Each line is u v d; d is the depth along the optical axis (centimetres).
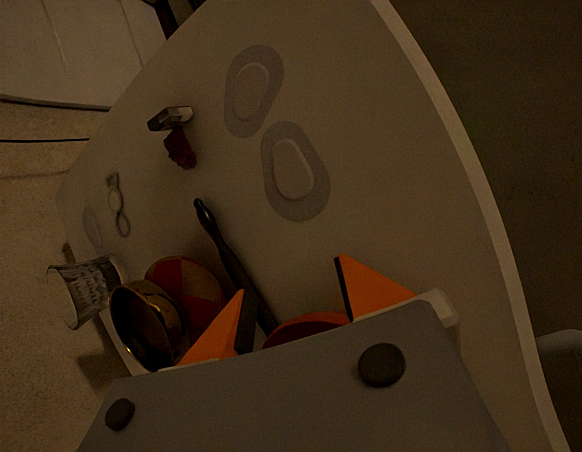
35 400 38.0
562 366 84.9
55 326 45.2
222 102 24.2
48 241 49.8
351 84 19.5
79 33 81.8
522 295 18.4
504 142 81.6
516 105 77.2
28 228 46.9
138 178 30.9
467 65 80.9
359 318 6.5
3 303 39.4
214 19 22.7
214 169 26.0
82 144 64.1
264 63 21.7
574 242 77.0
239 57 22.5
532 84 73.4
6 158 46.8
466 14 76.5
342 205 21.8
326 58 19.8
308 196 22.7
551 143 74.8
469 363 19.9
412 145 18.8
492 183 86.2
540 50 70.1
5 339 37.9
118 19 102.6
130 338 24.9
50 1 75.9
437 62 84.8
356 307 7.2
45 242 49.2
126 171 31.7
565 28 66.4
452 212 18.6
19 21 66.6
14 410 35.7
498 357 18.8
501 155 83.0
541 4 67.4
